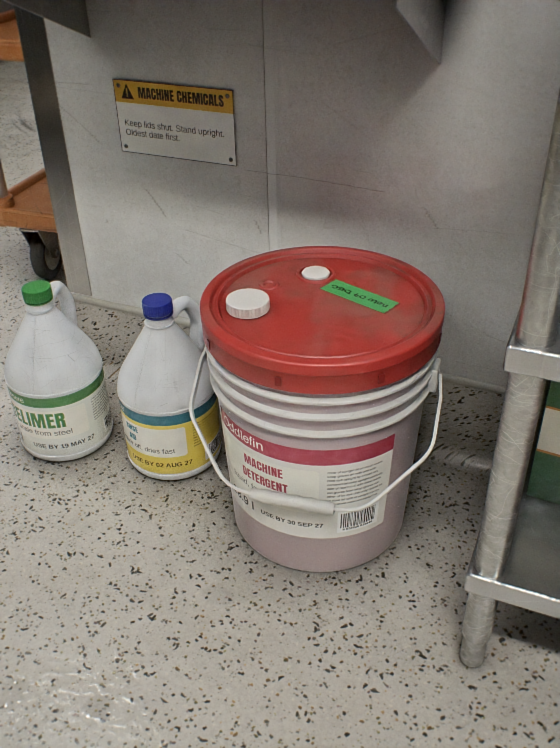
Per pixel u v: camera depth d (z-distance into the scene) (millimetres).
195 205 1224
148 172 1226
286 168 1126
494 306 1111
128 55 1130
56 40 1164
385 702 920
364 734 888
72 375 1208
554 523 921
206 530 1156
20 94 3197
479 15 918
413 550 1116
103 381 1282
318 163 1102
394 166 1060
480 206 1041
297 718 905
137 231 1298
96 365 1249
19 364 1200
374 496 1013
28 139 2704
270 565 1098
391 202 1089
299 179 1127
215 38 1063
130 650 986
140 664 969
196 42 1078
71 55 1168
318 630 1006
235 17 1037
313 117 1068
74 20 1097
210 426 1225
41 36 1169
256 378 892
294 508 979
